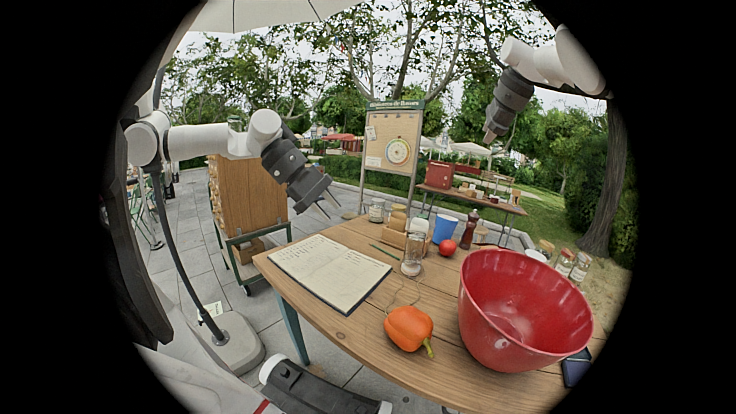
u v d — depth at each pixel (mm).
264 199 987
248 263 1129
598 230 1416
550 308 217
